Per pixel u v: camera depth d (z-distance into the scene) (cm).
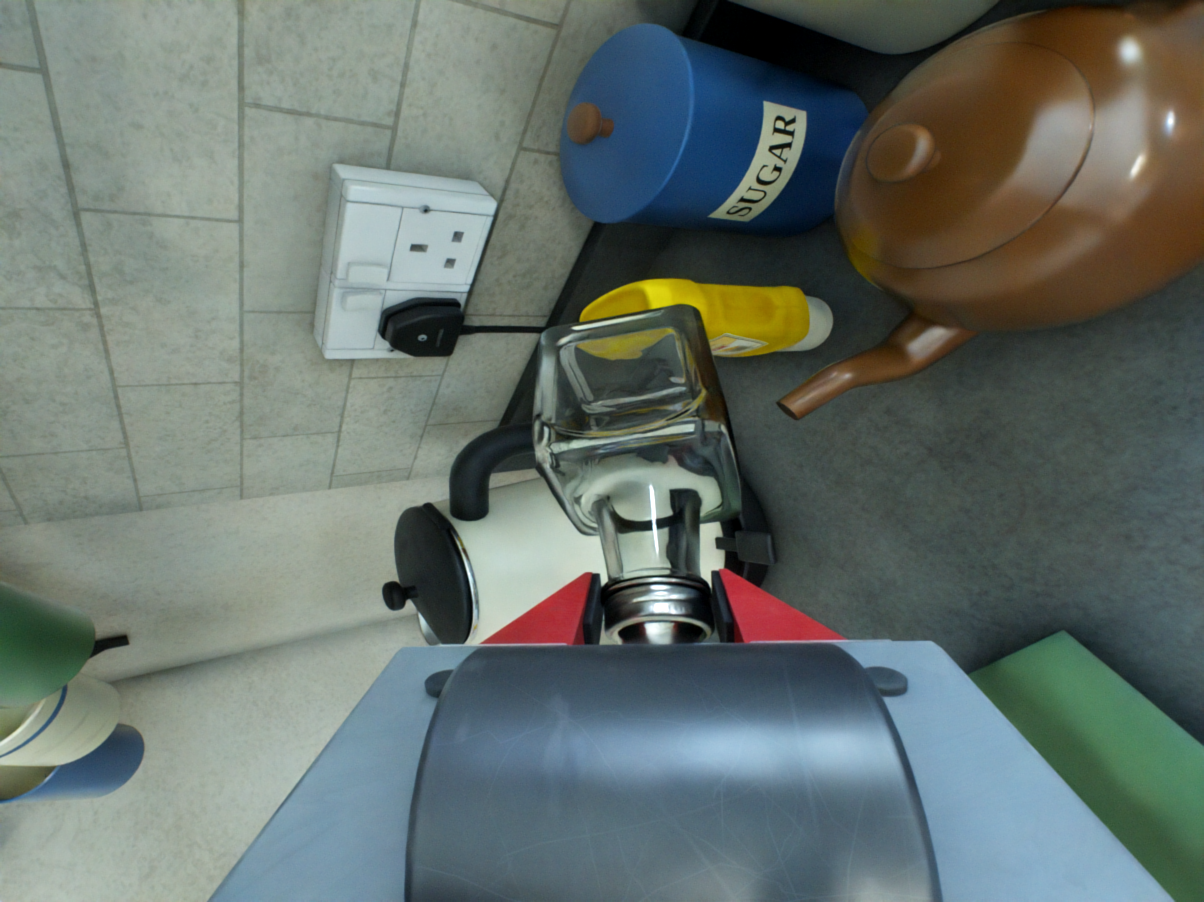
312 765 8.1
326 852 6.6
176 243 37.7
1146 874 5.9
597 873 5.4
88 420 46.1
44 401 43.4
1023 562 34.2
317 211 39.3
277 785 80.7
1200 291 26.9
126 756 58.2
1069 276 23.1
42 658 36.6
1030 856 6.0
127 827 73.3
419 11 32.4
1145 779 28.1
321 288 43.1
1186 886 29.8
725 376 48.8
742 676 6.6
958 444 35.9
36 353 40.2
